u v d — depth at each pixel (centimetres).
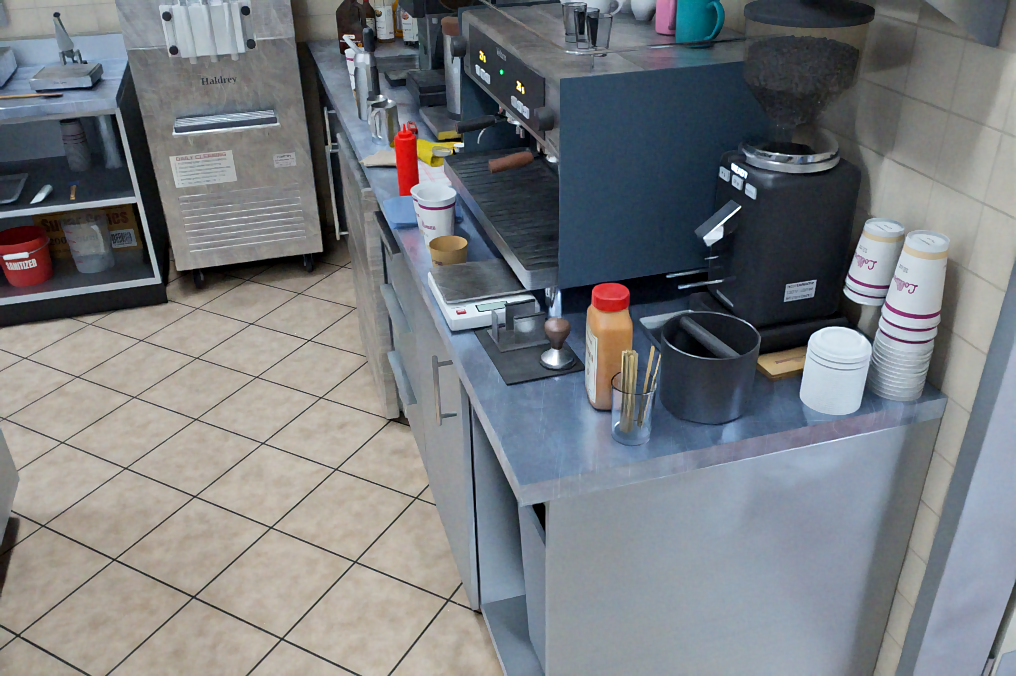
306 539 252.7
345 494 269.4
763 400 148.9
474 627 223.7
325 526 257.2
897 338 143.0
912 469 154.9
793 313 159.1
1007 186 129.9
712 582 154.1
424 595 233.4
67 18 375.1
